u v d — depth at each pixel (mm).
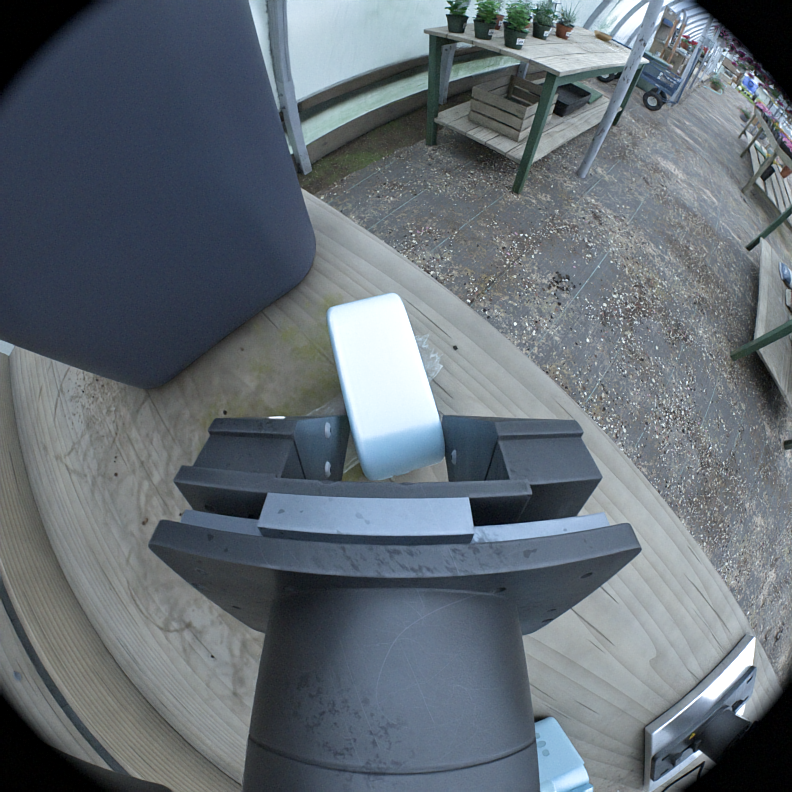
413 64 1269
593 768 133
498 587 50
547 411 243
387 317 159
